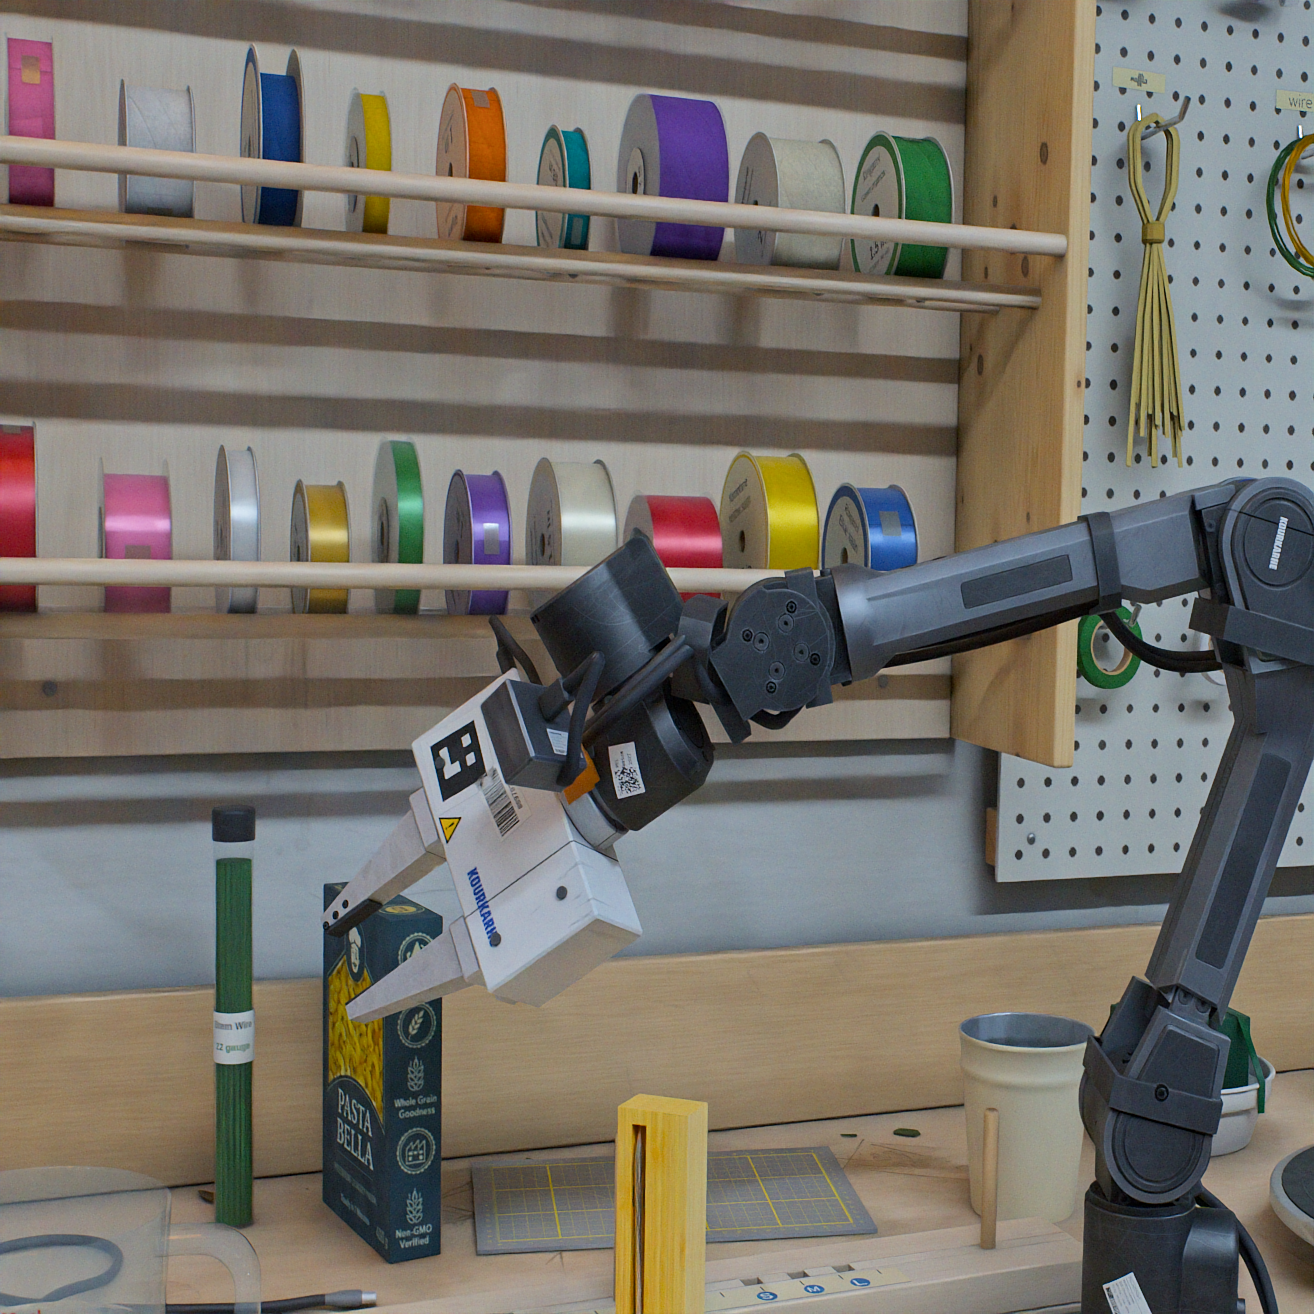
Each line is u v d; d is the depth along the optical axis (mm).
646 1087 1619
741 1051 1650
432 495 1522
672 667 1093
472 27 1507
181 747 1463
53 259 1403
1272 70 1772
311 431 1483
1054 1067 1447
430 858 1181
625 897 1154
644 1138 1095
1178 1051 1150
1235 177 1766
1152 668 1770
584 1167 1541
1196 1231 1182
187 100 1317
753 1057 1655
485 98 1391
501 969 1121
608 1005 1601
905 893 1729
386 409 1503
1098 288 1719
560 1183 1505
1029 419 1581
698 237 1445
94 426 1422
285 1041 1501
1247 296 1780
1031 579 1139
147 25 1416
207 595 1462
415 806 1177
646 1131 1082
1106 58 1705
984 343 1650
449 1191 1491
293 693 1492
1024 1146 1454
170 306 1437
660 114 1432
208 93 1436
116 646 1439
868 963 1691
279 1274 1328
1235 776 1167
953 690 1709
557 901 1118
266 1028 1495
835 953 1678
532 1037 1578
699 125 1440
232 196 1448
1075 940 1771
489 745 1154
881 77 1643
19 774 1437
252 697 1480
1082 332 1531
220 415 1456
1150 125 1727
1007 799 1721
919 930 1737
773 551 1476
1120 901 1817
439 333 1515
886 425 1668
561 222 1415
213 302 1448
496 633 1193
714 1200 1481
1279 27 1772
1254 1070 1709
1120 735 1762
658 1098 1102
